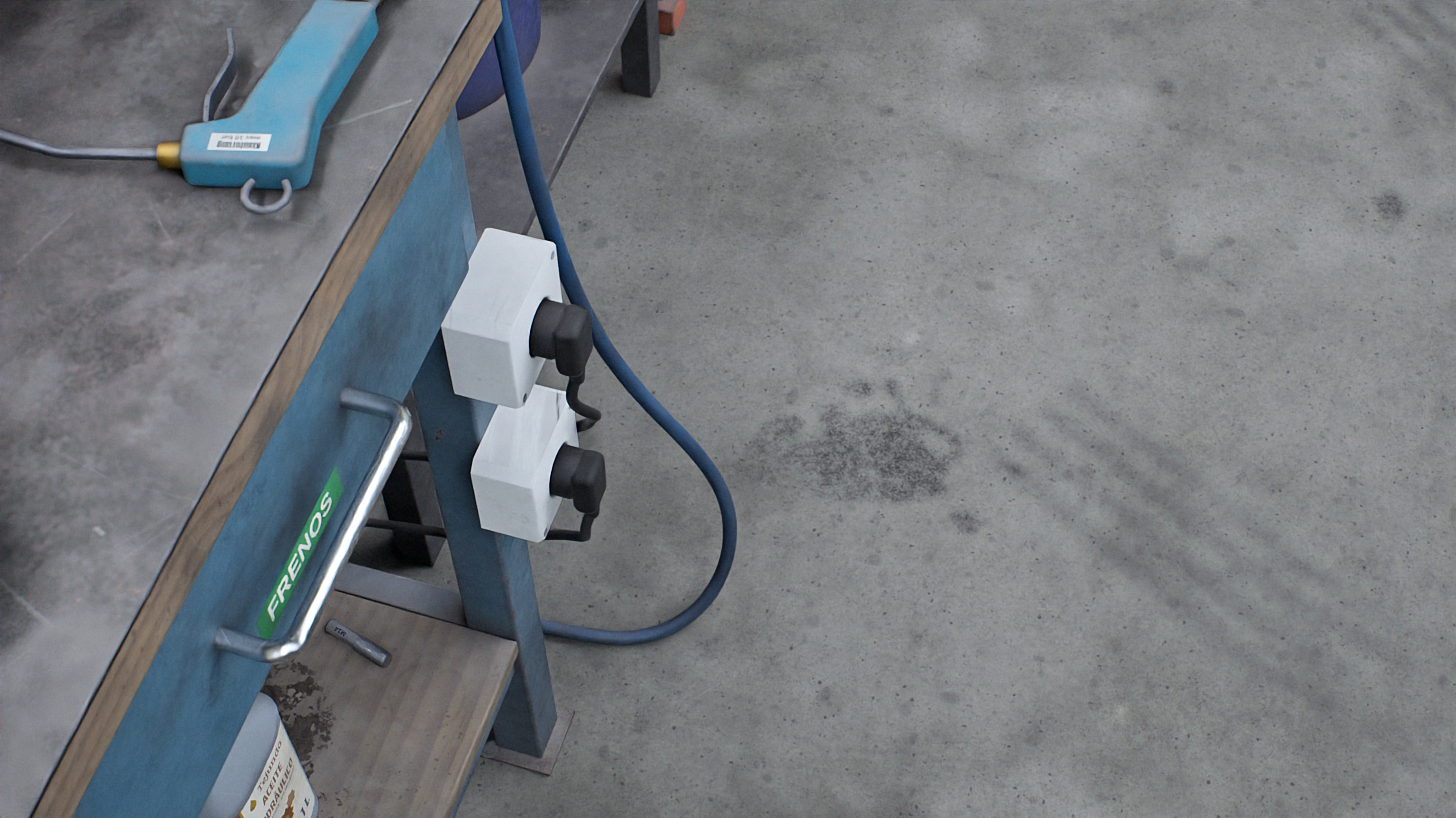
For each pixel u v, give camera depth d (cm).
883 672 173.4
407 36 96.5
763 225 206.1
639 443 188.7
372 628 149.8
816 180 210.2
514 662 152.9
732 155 212.4
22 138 90.2
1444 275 202.9
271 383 84.5
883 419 190.6
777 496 185.0
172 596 79.4
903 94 218.6
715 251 203.9
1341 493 185.5
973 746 168.9
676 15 222.8
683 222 206.3
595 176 210.4
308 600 88.5
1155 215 207.6
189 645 84.6
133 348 84.2
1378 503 184.8
